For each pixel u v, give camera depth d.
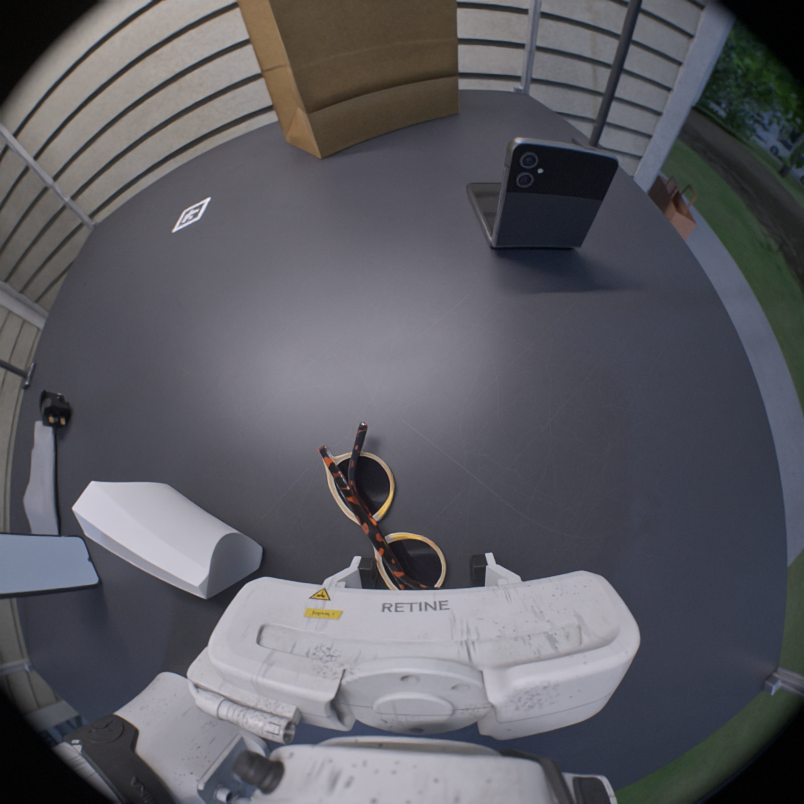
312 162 0.363
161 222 0.380
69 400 0.271
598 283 0.250
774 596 0.111
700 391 0.205
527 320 0.241
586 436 0.206
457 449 0.212
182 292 0.295
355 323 0.252
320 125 0.308
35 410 0.282
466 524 0.195
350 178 0.332
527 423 0.214
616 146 0.640
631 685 0.126
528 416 0.215
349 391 0.233
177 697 0.121
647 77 0.345
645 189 0.794
